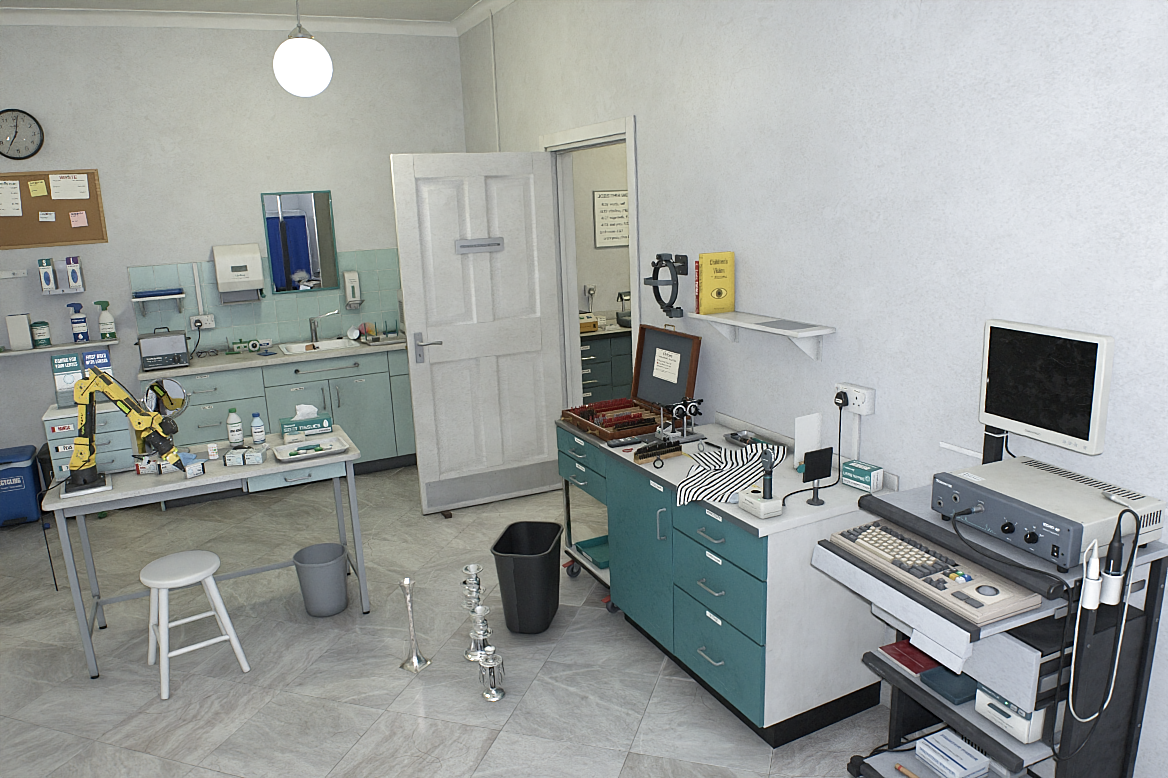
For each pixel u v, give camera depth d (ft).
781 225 9.758
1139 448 6.259
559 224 15.726
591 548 12.779
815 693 8.659
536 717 9.279
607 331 18.643
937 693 6.694
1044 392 6.325
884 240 8.350
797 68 9.123
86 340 16.336
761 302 10.306
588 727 9.062
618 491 10.575
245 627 11.532
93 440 10.113
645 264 12.748
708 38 10.504
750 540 8.088
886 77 8.012
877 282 8.518
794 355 9.877
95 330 16.701
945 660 5.455
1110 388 6.412
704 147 10.929
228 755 8.739
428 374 15.061
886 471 8.768
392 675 10.226
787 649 8.332
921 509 6.785
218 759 8.673
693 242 11.480
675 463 9.839
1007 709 6.067
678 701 9.471
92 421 10.031
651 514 9.857
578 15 13.574
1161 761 6.366
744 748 8.588
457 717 9.328
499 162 14.861
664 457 10.010
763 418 10.597
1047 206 6.686
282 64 12.443
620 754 8.585
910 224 8.018
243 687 10.038
